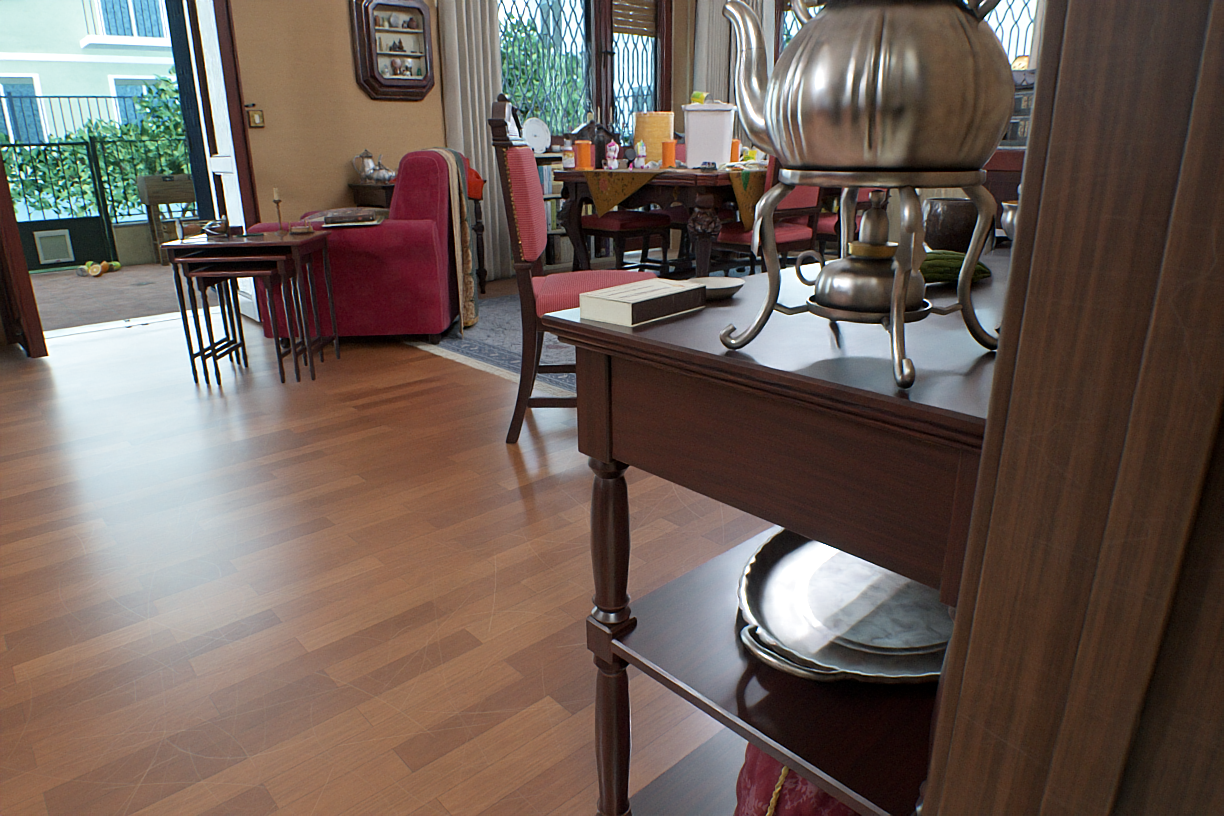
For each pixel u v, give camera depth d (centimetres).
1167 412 27.2
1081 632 31.5
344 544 187.5
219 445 251.9
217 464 236.5
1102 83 27.4
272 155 438.4
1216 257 25.1
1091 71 27.6
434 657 145.3
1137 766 31.8
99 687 137.0
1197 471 26.9
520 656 145.4
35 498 214.0
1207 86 24.2
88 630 153.7
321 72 445.7
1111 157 27.7
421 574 173.9
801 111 49.0
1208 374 26.0
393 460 237.9
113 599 164.7
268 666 142.9
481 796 113.5
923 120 45.7
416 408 285.2
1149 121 26.6
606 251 638.2
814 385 51.8
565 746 123.1
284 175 445.5
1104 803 32.0
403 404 289.9
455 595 165.6
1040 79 30.0
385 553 183.1
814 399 52.5
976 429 44.1
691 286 73.4
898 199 585.4
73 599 164.6
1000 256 106.5
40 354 356.8
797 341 61.6
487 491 215.6
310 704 132.9
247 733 126.2
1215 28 23.7
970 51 45.4
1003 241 118.8
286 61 431.3
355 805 112.0
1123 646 30.1
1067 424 31.0
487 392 302.5
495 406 286.1
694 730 126.1
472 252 395.5
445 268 367.0
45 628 154.3
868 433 53.1
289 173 447.2
